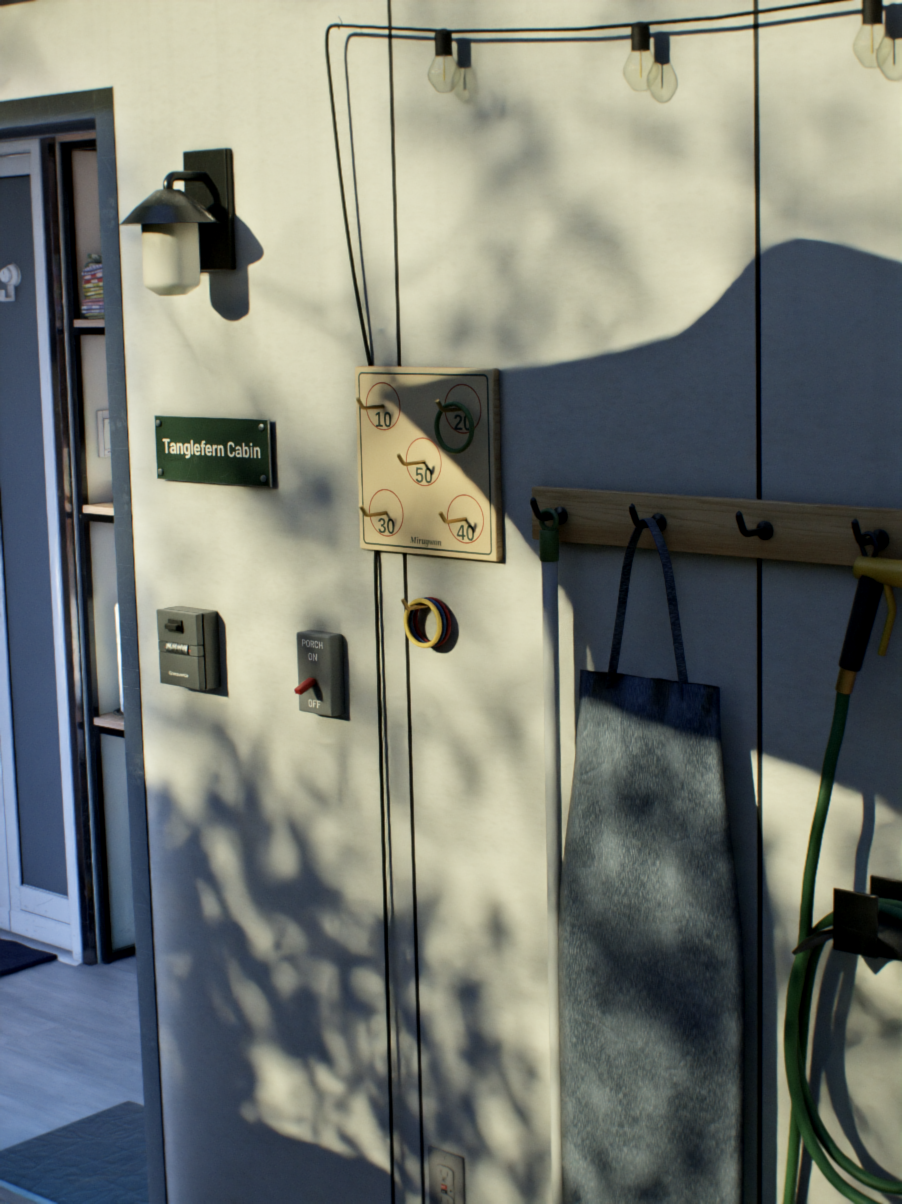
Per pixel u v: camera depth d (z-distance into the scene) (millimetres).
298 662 3171
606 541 2764
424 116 2902
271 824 3302
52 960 5691
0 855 5869
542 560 2792
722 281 2611
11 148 5409
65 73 3405
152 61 3261
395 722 3091
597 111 2705
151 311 3337
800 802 2633
